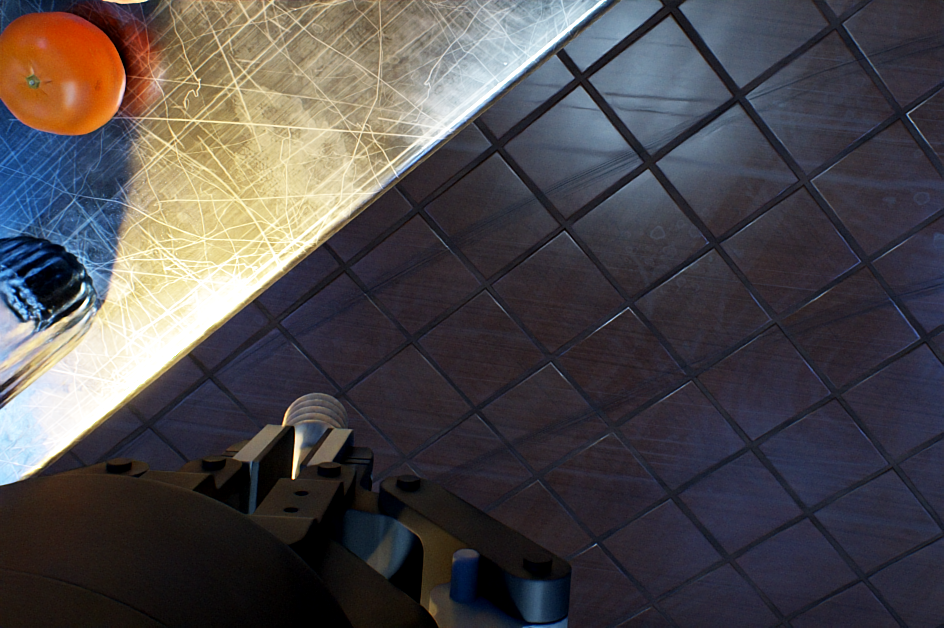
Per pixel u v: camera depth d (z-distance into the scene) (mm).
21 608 76
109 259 431
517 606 148
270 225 417
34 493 101
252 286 428
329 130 399
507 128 1320
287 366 1485
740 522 1501
